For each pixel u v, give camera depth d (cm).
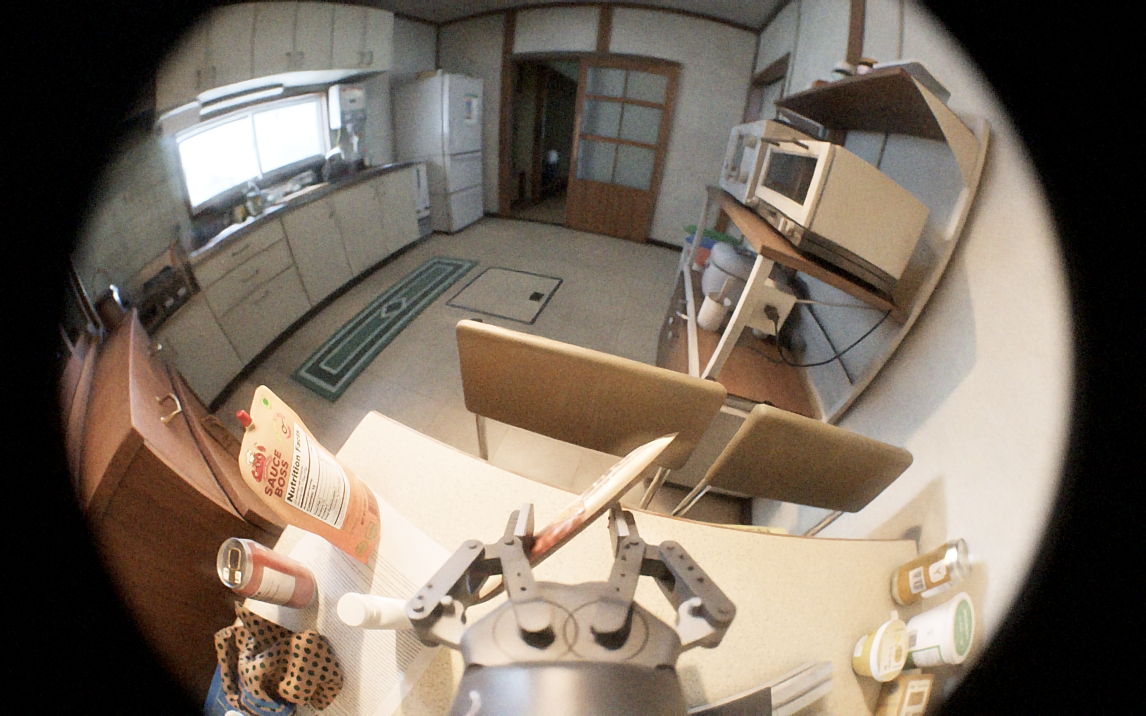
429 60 194.5
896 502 32.4
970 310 20.4
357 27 85.1
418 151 222.8
